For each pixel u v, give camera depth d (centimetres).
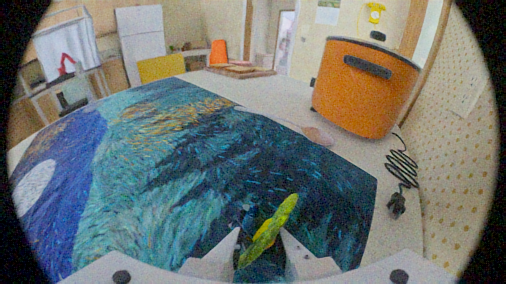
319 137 23.7
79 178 11.6
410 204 12.9
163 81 48.0
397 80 15.1
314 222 12.2
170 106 29.6
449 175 10.2
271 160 18.7
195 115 26.7
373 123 21.0
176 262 8.3
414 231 9.7
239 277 8.2
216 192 14.3
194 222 11.4
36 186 7.3
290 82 54.7
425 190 14.9
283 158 19.1
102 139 18.5
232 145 20.4
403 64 13.3
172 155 17.8
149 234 9.6
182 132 22.0
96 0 77.1
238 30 207.5
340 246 10.1
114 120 23.9
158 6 137.4
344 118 23.9
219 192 14.3
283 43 588.8
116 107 29.2
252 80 51.2
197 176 15.6
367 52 15.8
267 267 8.9
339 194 14.8
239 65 65.6
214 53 132.9
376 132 21.9
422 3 35.8
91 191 10.9
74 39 69.5
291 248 6.0
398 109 18.3
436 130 17.1
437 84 18.9
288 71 186.8
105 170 13.8
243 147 20.3
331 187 15.6
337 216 12.6
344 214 12.7
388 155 21.1
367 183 16.1
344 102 22.7
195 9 228.6
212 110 28.7
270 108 31.8
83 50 86.6
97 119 24.0
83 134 19.0
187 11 220.1
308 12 125.2
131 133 20.6
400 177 16.5
